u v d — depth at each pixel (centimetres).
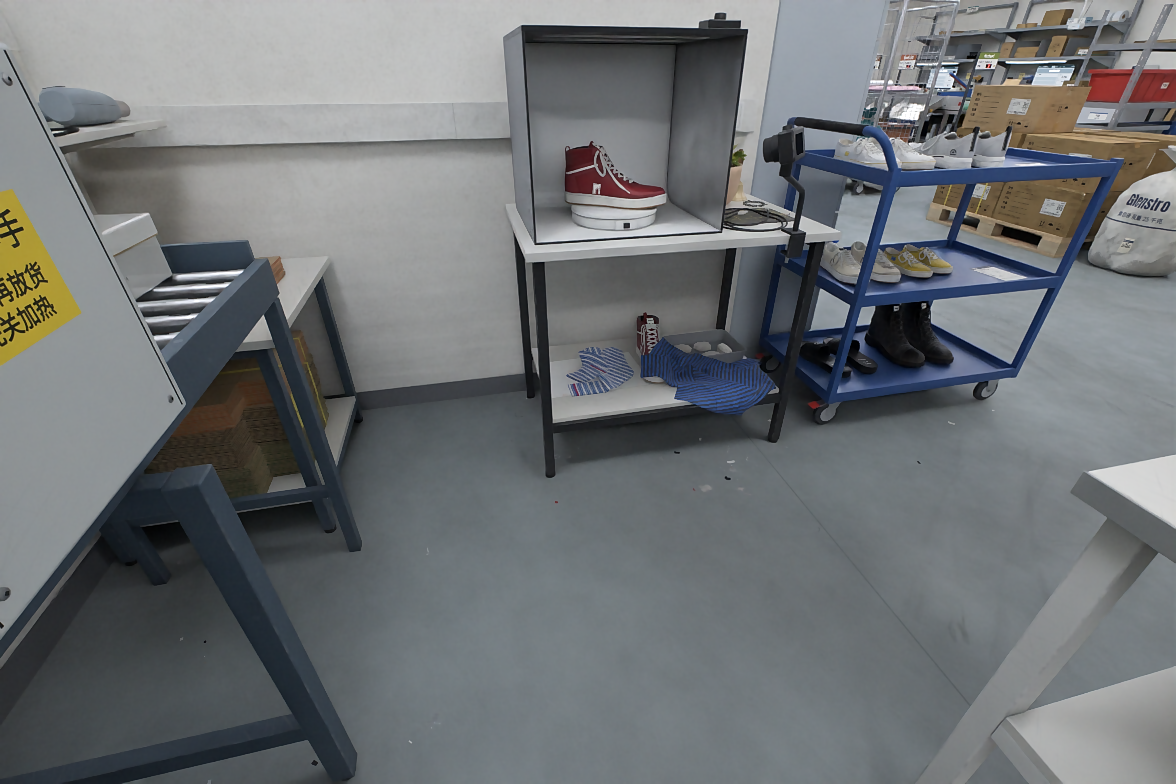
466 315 193.6
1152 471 49.6
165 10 133.0
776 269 205.8
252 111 144.8
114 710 107.5
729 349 194.9
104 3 129.8
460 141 163.7
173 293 92.3
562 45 147.8
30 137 41.3
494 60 154.8
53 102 111.2
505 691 110.8
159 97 141.5
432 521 152.9
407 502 159.6
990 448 182.6
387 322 188.0
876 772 98.0
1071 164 156.3
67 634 122.1
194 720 105.9
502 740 102.7
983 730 68.2
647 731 104.1
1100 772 59.6
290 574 136.7
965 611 127.3
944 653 118.1
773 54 173.7
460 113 156.7
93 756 100.3
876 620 125.2
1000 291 176.0
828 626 123.8
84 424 43.0
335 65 146.7
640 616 126.1
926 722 105.5
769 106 182.1
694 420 197.3
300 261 163.2
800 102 183.8
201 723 105.4
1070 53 655.6
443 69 153.0
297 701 81.5
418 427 193.4
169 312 86.9
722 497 161.5
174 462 132.1
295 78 146.1
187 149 148.7
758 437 188.1
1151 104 415.7
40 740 102.7
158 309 86.3
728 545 145.1
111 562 139.7
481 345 201.2
